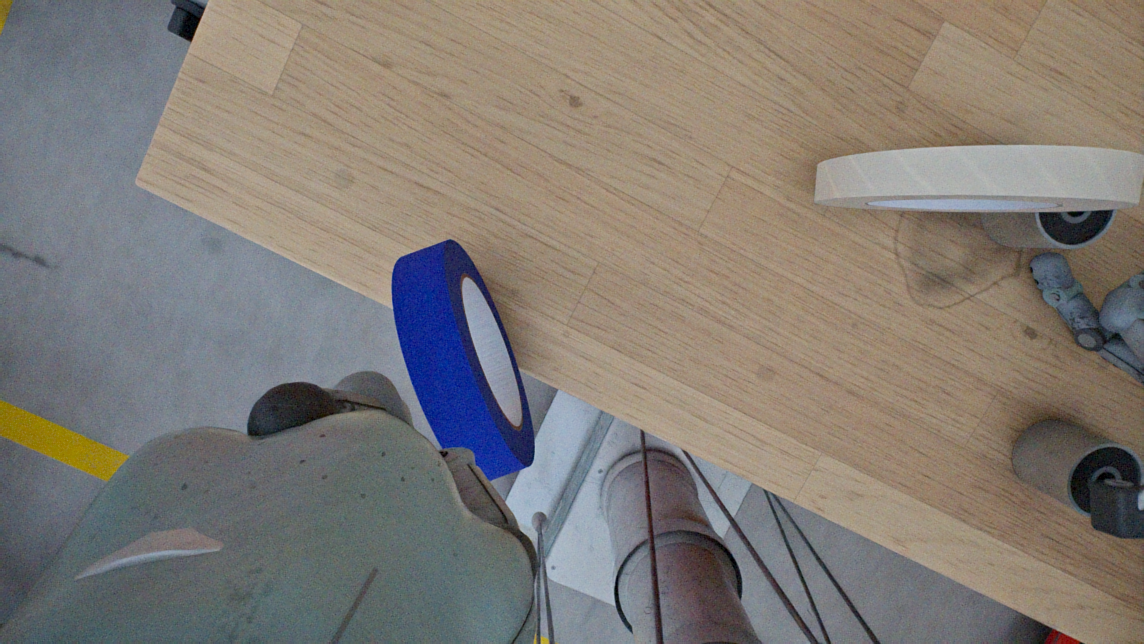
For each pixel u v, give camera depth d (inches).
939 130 13.21
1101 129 13.35
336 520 3.27
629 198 13.17
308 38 12.45
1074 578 14.91
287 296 48.20
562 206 13.14
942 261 13.64
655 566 20.74
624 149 13.02
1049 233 12.11
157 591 2.86
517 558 4.16
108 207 46.71
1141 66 13.18
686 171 13.13
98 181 46.40
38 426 48.92
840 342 13.82
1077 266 13.77
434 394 8.95
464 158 12.92
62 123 45.71
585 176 13.07
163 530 3.27
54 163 46.10
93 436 49.22
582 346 13.60
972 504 14.52
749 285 13.55
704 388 13.85
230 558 3.00
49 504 49.89
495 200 13.07
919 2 12.81
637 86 12.84
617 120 12.92
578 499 41.56
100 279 47.46
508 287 13.35
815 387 13.95
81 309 47.73
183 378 48.82
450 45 12.58
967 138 13.26
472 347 9.52
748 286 13.55
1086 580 14.93
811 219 13.39
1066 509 14.63
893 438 14.20
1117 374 14.18
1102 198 8.53
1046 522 14.66
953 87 13.09
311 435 3.84
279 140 12.72
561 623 53.18
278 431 4.14
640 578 28.95
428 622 3.37
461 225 13.11
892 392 14.04
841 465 14.25
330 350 48.95
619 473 39.95
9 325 47.70
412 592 3.34
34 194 46.36
